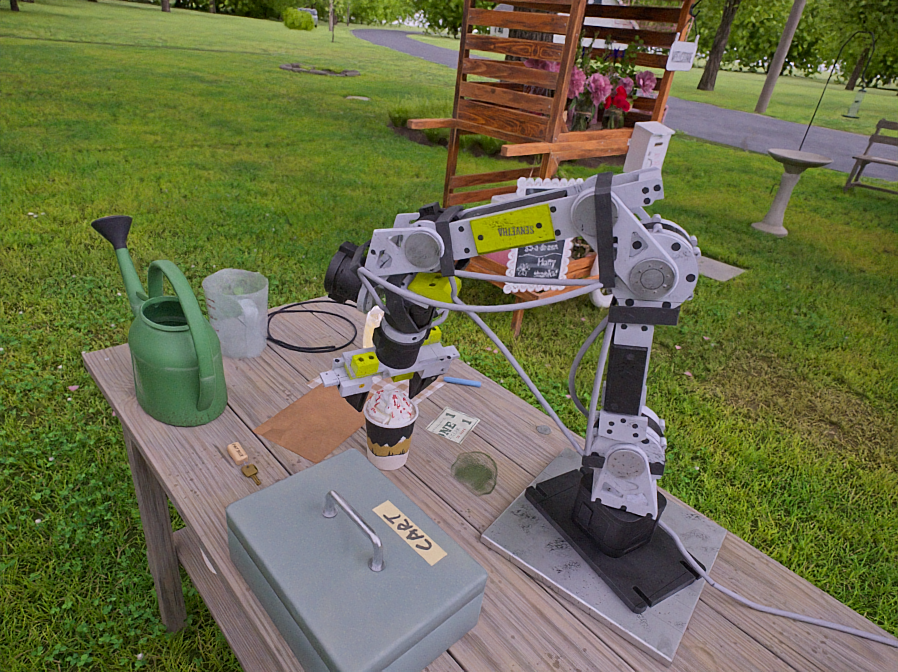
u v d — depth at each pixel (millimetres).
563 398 2362
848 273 4244
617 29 2962
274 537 606
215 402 884
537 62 2403
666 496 847
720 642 646
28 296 2724
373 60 20779
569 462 871
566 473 833
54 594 1425
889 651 659
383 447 808
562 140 2452
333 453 856
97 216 3799
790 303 3621
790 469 2150
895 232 5535
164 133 6246
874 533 1874
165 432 861
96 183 4364
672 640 626
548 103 2378
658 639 625
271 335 1137
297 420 915
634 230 538
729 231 4918
